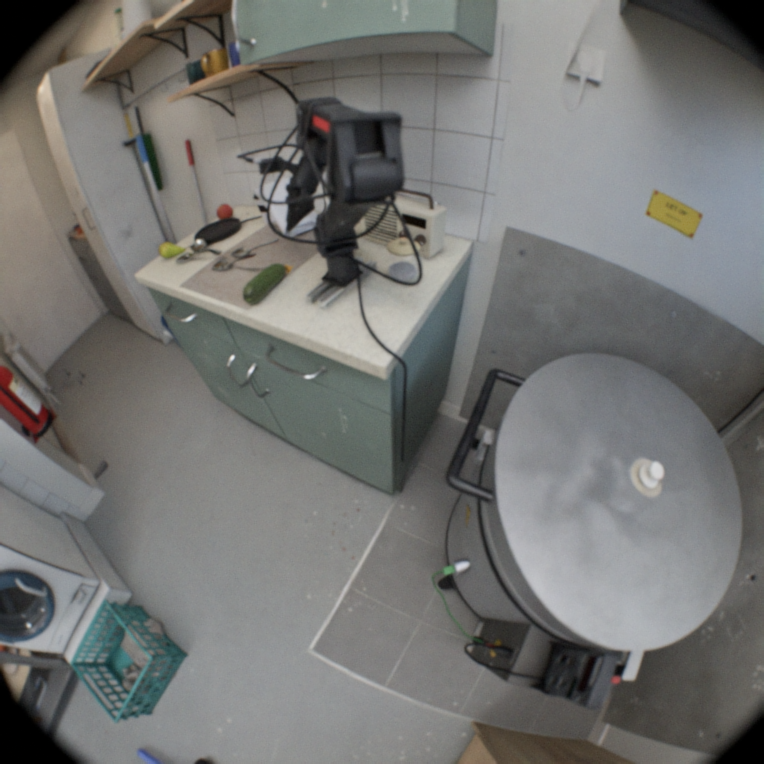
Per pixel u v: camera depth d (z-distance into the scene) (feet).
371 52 1.624
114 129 2.902
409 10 0.870
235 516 3.973
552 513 1.416
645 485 1.440
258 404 3.690
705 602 0.940
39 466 2.664
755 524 1.570
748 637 0.928
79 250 5.098
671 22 0.563
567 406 1.824
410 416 2.947
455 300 2.970
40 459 2.680
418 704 2.484
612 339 2.667
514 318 3.109
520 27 1.189
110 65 1.609
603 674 0.784
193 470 4.377
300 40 1.140
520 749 1.574
